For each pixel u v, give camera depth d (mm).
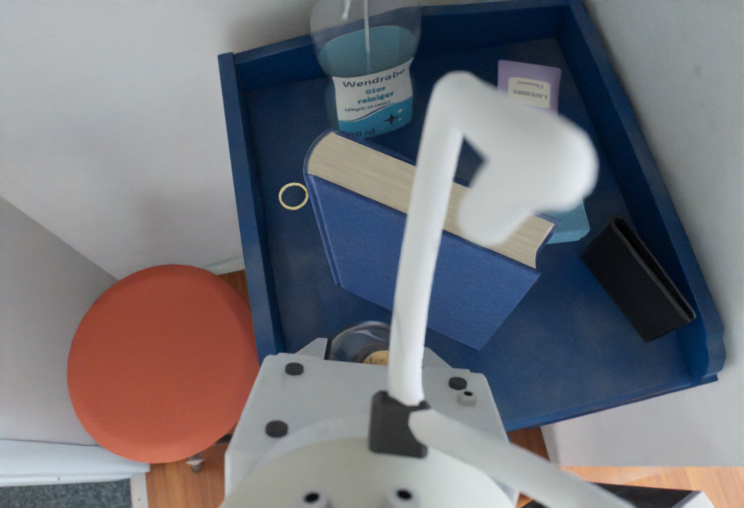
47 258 981
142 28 630
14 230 892
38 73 655
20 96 682
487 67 667
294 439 131
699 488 1155
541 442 1200
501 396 534
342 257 478
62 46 626
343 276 531
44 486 1188
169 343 804
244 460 137
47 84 675
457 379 181
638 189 569
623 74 605
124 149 834
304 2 649
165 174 922
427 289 111
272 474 113
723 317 517
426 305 112
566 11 639
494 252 336
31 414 833
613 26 603
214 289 834
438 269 398
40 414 857
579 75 644
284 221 603
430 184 100
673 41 506
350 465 108
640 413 727
